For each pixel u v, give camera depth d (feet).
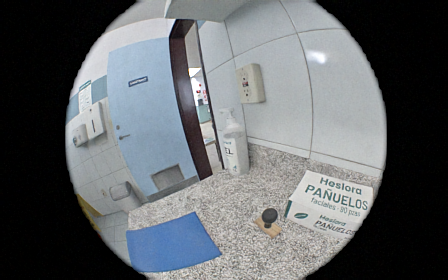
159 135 3.769
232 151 1.190
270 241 0.498
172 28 2.533
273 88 0.941
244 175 1.297
